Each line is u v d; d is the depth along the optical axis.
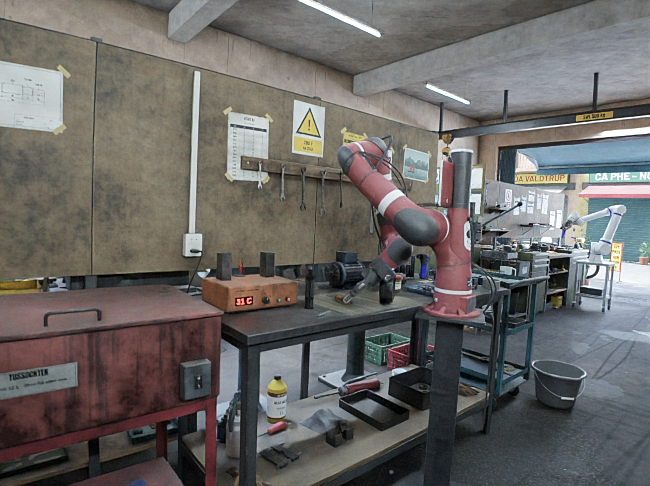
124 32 4.328
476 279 2.253
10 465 1.487
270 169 1.903
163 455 1.599
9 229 1.295
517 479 1.856
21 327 0.920
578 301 6.443
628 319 5.268
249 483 1.250
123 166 1.509
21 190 1.307
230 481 1.422
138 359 1.043
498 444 2.162
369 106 6.819
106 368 0.994
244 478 1.242
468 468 1.938
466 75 6.225
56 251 1.389
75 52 1.371
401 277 1.957
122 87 1.481
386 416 1.961
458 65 5.077
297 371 3.096
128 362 1.027
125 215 1.528
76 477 1.714
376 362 3.311
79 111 1.398
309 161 2.069
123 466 1.820
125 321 1.025
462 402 2.146
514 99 7.281
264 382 2.862
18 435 0.879
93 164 1.442
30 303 1.146
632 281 9.234
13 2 3.662
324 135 2.118
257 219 1.902
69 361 0.939
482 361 2.883
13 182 1.291
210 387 1.145
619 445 2.158
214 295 1.457
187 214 1.685
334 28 4.871
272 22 4.779
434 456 1.528
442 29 4.738
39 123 1.323
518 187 5.606
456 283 1.457
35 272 1.352
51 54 1.326
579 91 6.580
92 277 1.479
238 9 4.485
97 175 1.454
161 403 1.091
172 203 1.641
